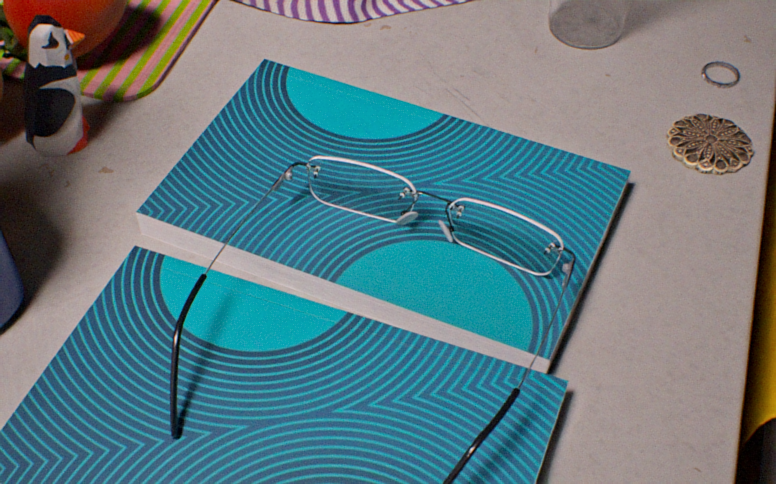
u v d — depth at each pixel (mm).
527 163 497
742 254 483
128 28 573
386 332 431
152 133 526
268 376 416
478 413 407
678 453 415
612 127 537
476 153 500
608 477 408
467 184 487
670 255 482
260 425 402
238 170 489
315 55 568
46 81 480
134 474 387
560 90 554
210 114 536
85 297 459
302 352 424
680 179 514
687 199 505
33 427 399
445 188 485
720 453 416
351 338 429
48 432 397
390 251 459
